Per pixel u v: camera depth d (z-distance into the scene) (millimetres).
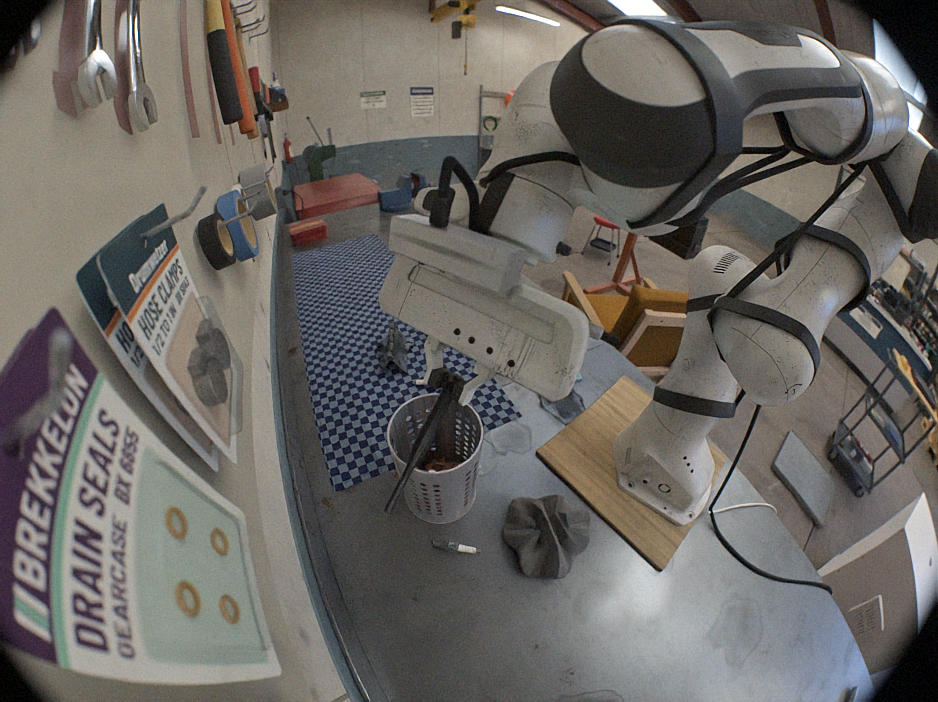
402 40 3196
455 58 3685
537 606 351
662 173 114
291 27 2404
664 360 1429
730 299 255
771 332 205
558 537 404
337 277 1010
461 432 452
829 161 98
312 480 495
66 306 66
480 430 386
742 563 334
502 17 3327
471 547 414
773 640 201
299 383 662
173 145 183
